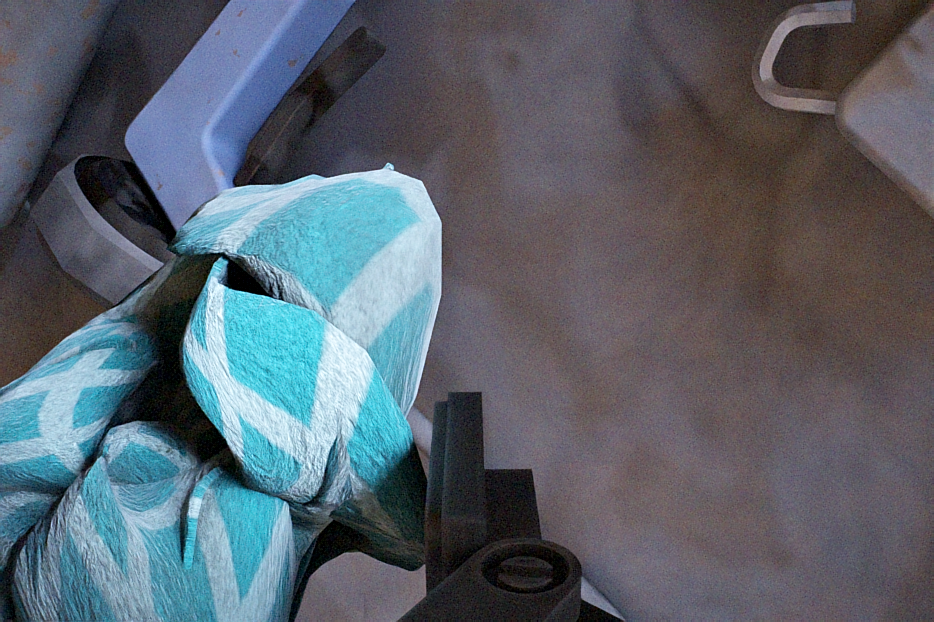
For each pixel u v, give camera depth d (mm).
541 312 271
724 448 238
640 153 252
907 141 191
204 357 121
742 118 235
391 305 132
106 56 402
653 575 250
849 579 219
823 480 223
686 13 243
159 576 120
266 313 123
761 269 232
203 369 120
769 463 231
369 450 127
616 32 255
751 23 233
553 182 268
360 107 312
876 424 216
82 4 359
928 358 209
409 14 299
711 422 240
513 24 276
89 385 148
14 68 363
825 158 222
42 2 350
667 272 247
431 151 294
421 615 86
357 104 313
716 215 239
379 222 136
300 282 126
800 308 226
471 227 286
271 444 125
